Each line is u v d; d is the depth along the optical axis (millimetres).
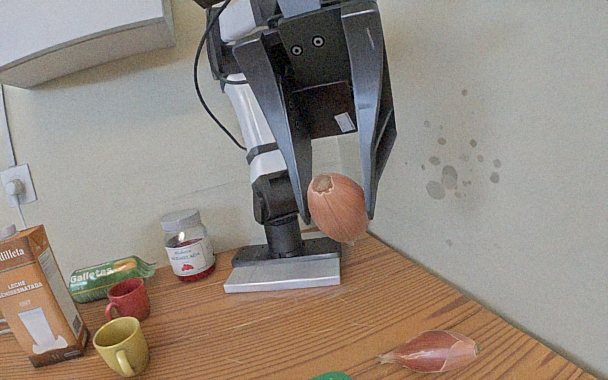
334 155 679
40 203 492
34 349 272
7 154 443
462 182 330
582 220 187
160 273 549
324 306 376
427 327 296
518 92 226
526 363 205
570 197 196
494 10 219
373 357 272
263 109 178
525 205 247
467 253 343
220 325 365
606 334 163
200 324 372
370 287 399
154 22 391
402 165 448
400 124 427
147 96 532
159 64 527
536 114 213
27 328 267
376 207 565
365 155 166
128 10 360
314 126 224
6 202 462
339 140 662
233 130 599
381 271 434
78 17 336
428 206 407
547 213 223
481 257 320
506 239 278
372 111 161
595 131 162
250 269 483
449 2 267
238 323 366
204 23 537
